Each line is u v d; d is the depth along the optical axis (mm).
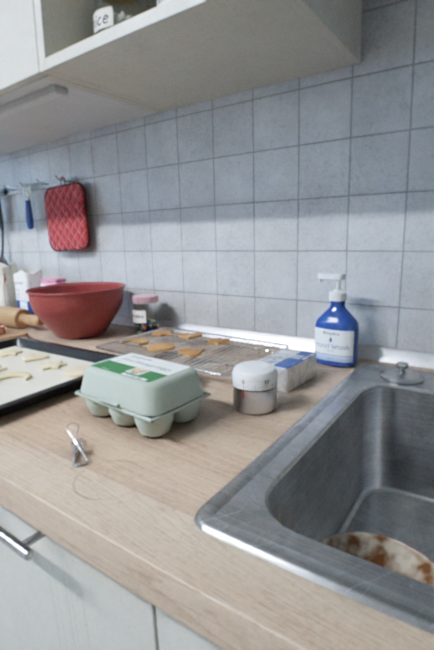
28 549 431
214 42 609
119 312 1176
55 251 1290
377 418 651
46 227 1292
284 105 789
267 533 331
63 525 370
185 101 882
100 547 341
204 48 629
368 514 606
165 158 976
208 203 933
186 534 336
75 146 1144
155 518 356
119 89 795
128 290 1137
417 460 635
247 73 734
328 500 529
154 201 1021
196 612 287
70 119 983
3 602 614
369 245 754
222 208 915
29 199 1278
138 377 506
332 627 250
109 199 1109
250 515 354
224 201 908
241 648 268
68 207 1168
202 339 901
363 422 640
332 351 739
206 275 977
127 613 415
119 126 1037
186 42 607
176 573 296
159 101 876
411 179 692
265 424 529
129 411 497
